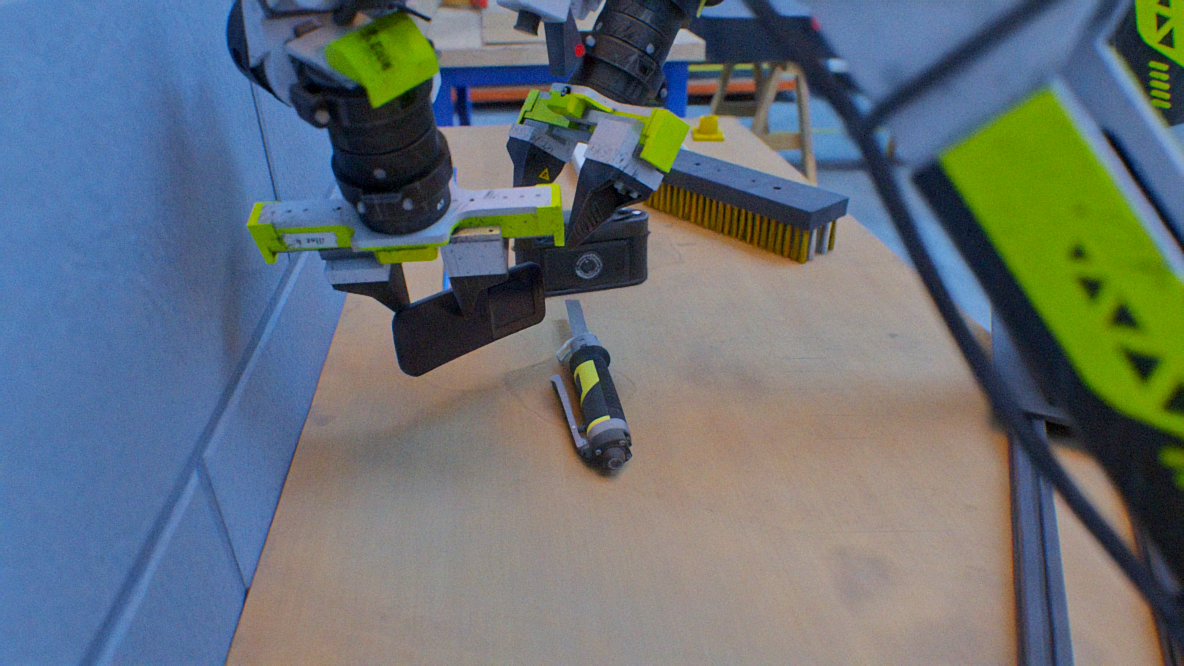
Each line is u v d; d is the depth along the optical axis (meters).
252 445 0.458
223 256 0.430
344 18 0.334
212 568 0.387
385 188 0.407
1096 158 0.162
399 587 0.433
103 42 0.312
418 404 0.591
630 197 0.498
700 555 0.453
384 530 0.472
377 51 0.349
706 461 0.529
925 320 0.706
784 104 4.850
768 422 0.568
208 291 0.405
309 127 0.655
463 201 0.447
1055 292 0.177
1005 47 0.169
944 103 0.182
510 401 0.594
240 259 0.458
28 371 0.249
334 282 0.467
